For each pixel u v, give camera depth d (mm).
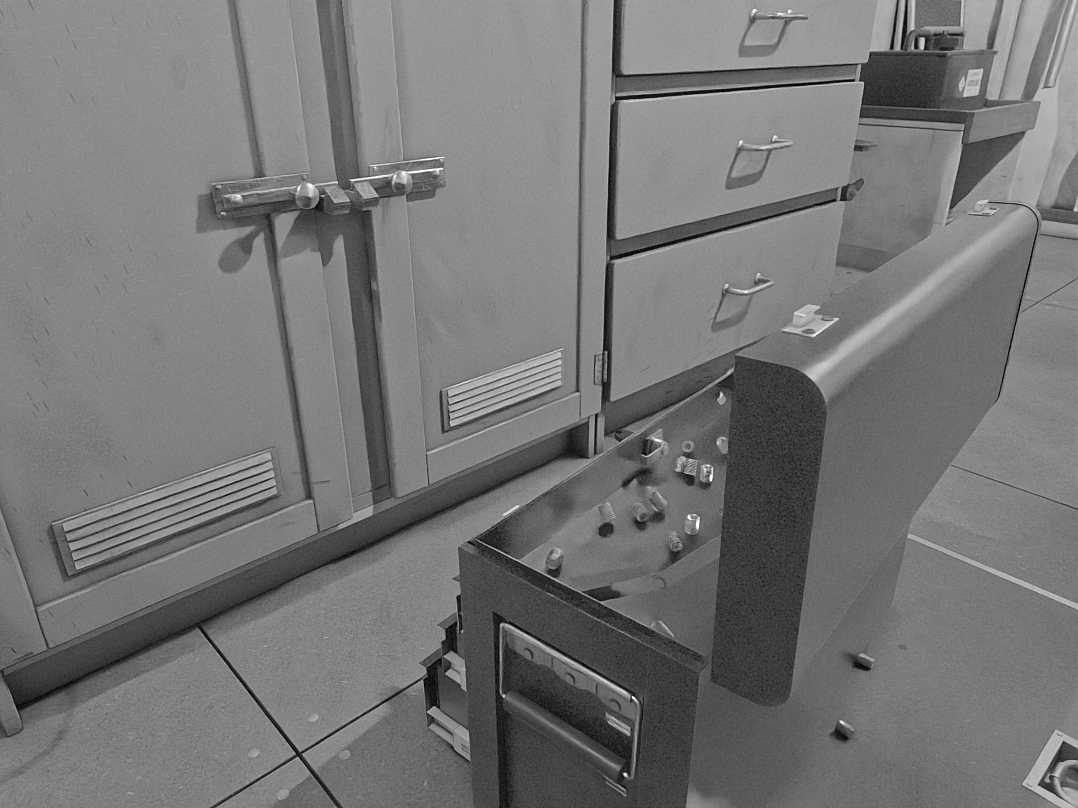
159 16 668
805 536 393
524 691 613
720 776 566
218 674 856
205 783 731
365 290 901
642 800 549
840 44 1391
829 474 395
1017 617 936
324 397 887
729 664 454
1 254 644
